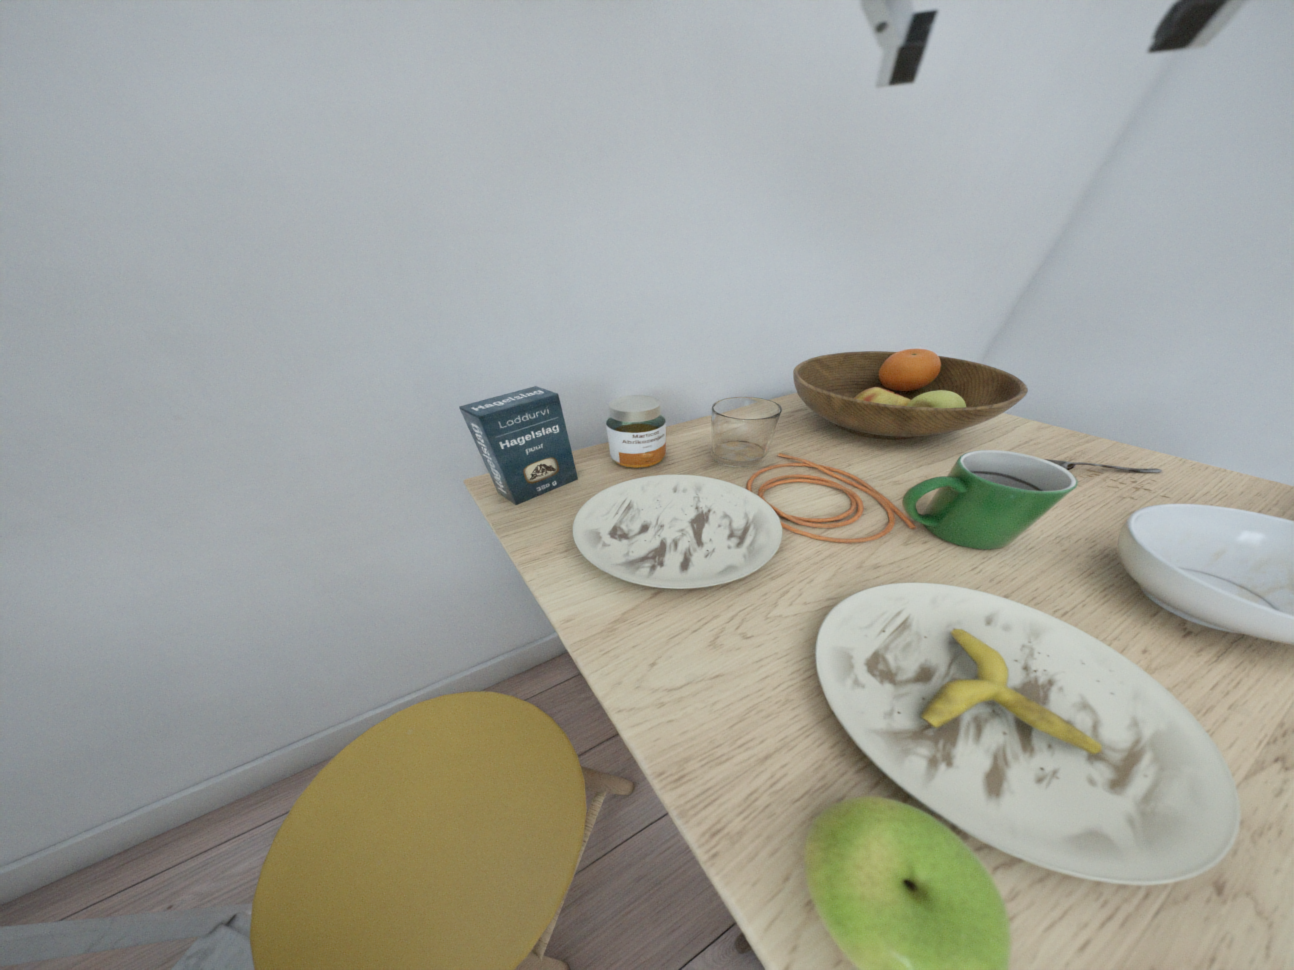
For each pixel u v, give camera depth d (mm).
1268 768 230
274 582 538
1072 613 322
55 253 289
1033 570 361
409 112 323
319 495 490
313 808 448
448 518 602
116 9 242
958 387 607
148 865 715
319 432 445
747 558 374
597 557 378
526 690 957
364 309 392
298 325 377
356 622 652
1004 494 334
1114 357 887
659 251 489
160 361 350
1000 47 522
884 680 277
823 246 597
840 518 429
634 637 320
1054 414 1015
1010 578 355
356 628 661
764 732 257
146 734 603
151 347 342
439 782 464
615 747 845
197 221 309
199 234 314
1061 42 559
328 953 357
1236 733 246
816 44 424
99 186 279
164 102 270
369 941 362
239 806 784
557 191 402
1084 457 517
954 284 806
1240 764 232
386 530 566
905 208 622
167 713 596
